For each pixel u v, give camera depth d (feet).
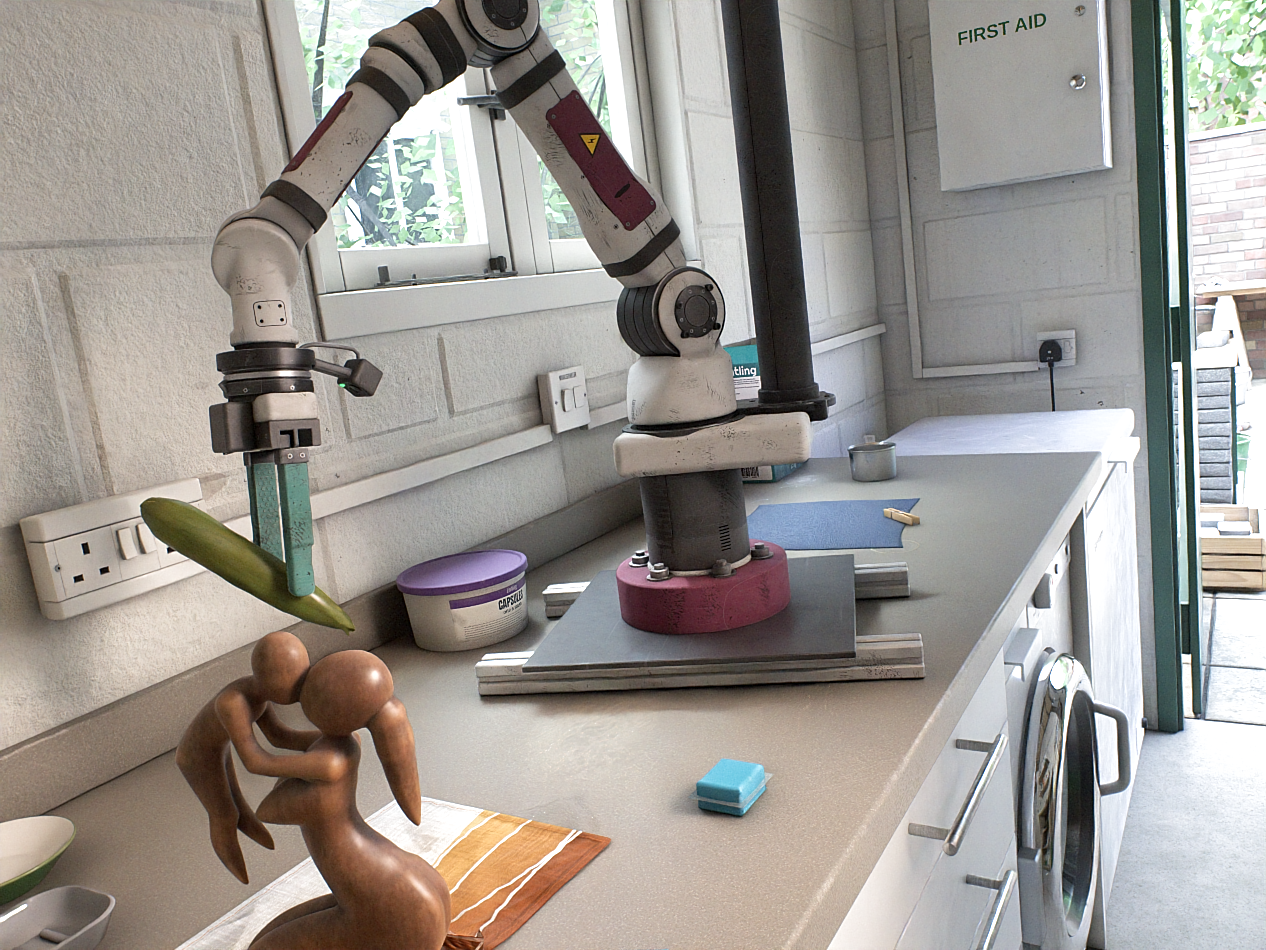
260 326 2.415
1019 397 8.429
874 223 8.743
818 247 7.653
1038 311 8.211
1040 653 4.805
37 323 2.739
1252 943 5.856
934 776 2.971
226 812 1.762
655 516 3.154
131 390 2.969
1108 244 7.861
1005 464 5.391
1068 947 4.433
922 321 8.698
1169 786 7.590
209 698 3.091
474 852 2.199
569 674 3.034
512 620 3.598
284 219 2.469
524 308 4.559
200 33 3.177
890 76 8.340
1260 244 24.684
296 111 3.733
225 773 1.769
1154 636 8.309
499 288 4.411
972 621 3.196
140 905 2.170
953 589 3.519
